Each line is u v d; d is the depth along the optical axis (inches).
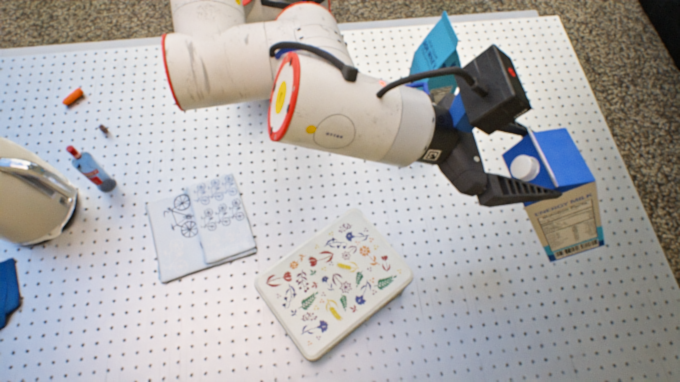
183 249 34.11
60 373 30.61
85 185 36.68
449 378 31.01
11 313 32.23
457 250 34.98
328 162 38.07
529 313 33.02
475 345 31.98
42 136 38.58
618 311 33.21
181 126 39.30
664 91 81.82
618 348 32.08
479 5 90.10
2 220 30.21
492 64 15.16
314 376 30.88
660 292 33.89
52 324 31.97
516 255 34.90
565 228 22.94
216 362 31.13
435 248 35.01
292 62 14.39
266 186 36.99
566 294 33.68
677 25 83.07
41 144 38.24
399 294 33.34
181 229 34.95
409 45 43.83
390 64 42.76
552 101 41.31
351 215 32.19
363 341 31.93
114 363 30.96
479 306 33.16
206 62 16.59
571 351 31.93
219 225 34.88
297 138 14.69
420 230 35.62
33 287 33.06
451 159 16.98
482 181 16.74
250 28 17.10
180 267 33.52
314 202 36.47
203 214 35.21
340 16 87.99
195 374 30.77
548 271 34.41
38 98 40.26
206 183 36.14
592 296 33.65
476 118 15.07
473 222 36.01
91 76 41.43
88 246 34.49
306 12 17.87
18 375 30.49
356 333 32.16
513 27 45.15
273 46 16.17
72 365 30.84
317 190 36.93
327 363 31.26
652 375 31.35
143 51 42.82
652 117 79.27
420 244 35.13
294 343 28.84
